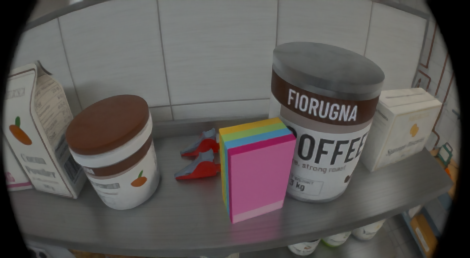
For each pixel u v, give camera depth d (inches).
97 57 13.38
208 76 15.32
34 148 9.53
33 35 11.24
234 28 13.62
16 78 8.40
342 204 11.79
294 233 10.63
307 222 11.09
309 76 8.52
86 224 10.70
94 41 12.71
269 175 9.95
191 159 15.21
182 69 14.81
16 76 8.37
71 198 12.06
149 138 11.61
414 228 65.06
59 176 10.70
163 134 16.93
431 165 13.45
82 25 11.91
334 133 9.29
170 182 13.56
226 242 10.41
